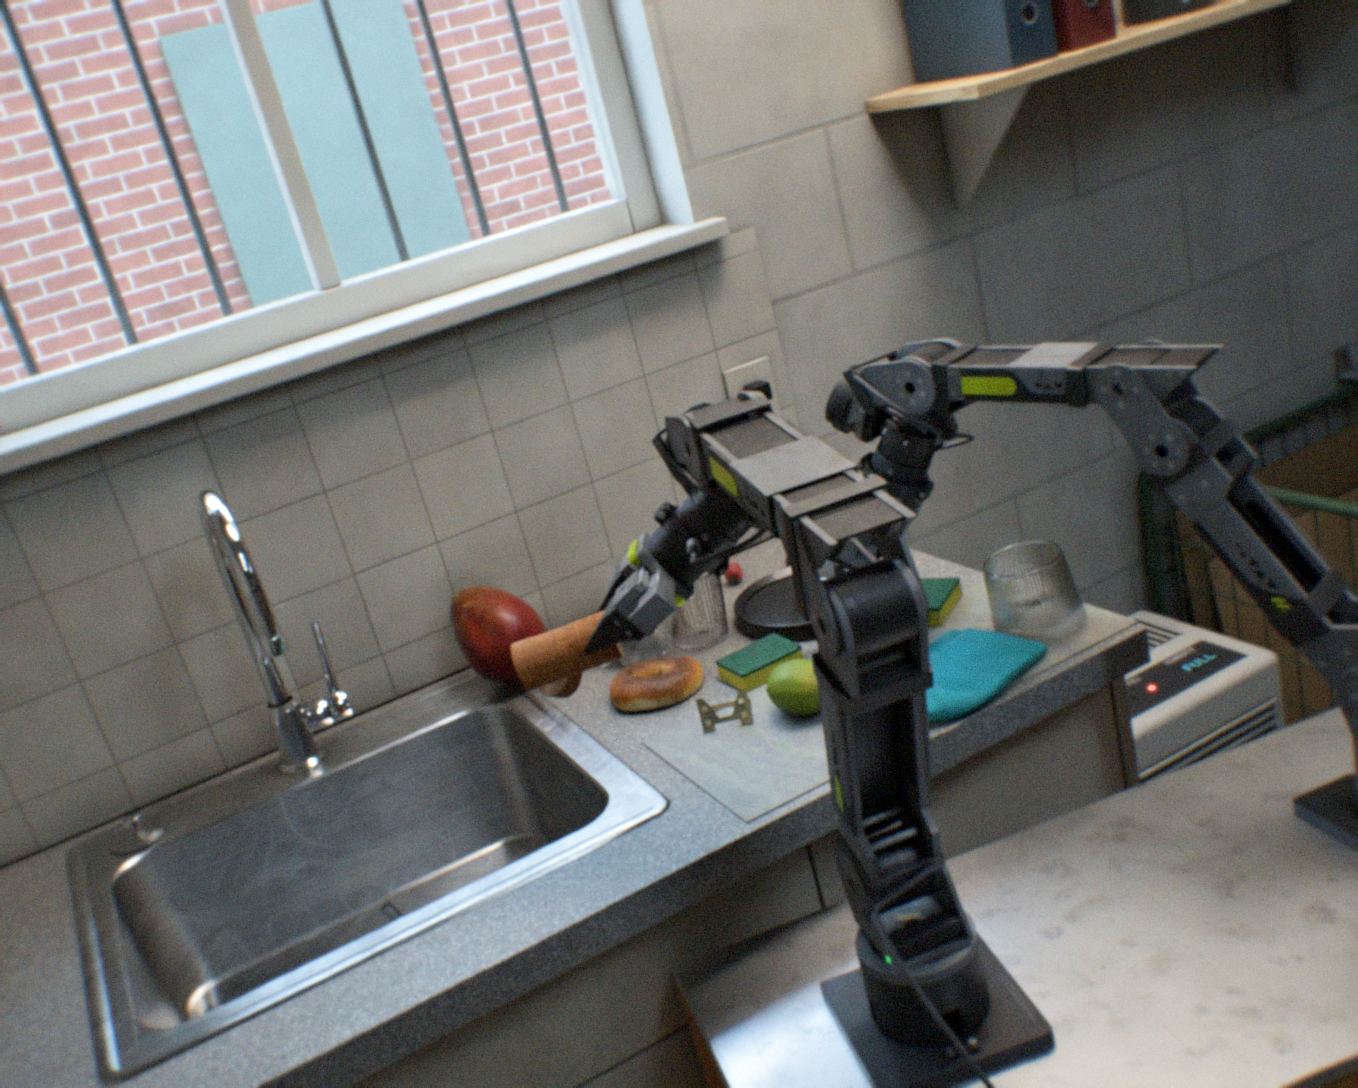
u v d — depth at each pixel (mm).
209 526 1424
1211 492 1128
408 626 1657
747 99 1723
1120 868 1192
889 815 1039
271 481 1548
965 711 1278
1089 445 2097
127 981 1218
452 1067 1156
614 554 1762
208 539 1443
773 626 1537
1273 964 1040
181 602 1531
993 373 1219
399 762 1552
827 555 857
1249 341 2205
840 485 916
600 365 1699
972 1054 1011
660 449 1150
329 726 1646
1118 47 1678
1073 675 1331
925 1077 1001
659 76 1665
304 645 1604
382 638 1645
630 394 1725
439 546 1653
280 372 1502
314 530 1581
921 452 1333
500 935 1143
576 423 1701
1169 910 1126
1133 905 1142
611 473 1736
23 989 1253
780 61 1733
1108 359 1171
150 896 1449
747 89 1720
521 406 1664
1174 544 2110
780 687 1343
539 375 1666
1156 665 1936
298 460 1557
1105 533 2150
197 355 1574
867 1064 1028
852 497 887
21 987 1257
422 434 1615
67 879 1437
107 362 1533
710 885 1188
